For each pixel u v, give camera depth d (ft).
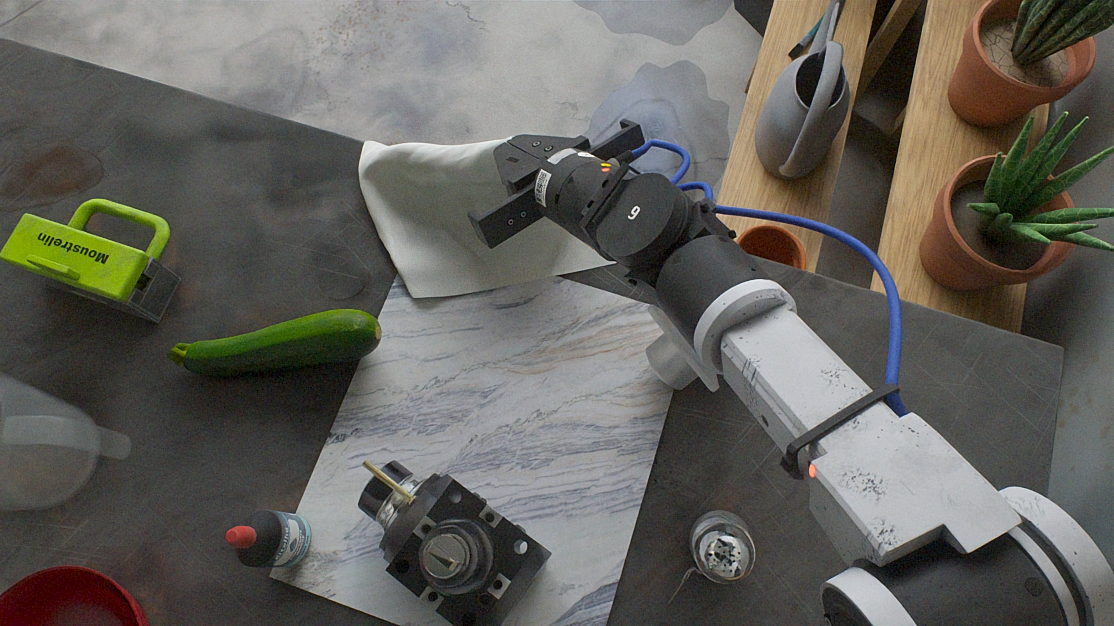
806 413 1.100
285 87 6.113
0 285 2.465
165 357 2.377
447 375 2.336
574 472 2.235
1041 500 0.955
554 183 1.733
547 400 2.307
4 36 6.329
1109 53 3.267
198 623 2.118
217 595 2.142
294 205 2.546
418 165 2.364
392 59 6.187
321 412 2.313
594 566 2.147
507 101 6.039
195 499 2.231
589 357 2.349
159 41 6.283
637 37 6.226
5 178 2.597
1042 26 3.027
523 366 2.343
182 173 2.593
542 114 5.995
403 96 6.068
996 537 0.910
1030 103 3.219
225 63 6.199
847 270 5.526
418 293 2.400
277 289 2.447
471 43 6.228
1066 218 2.793
